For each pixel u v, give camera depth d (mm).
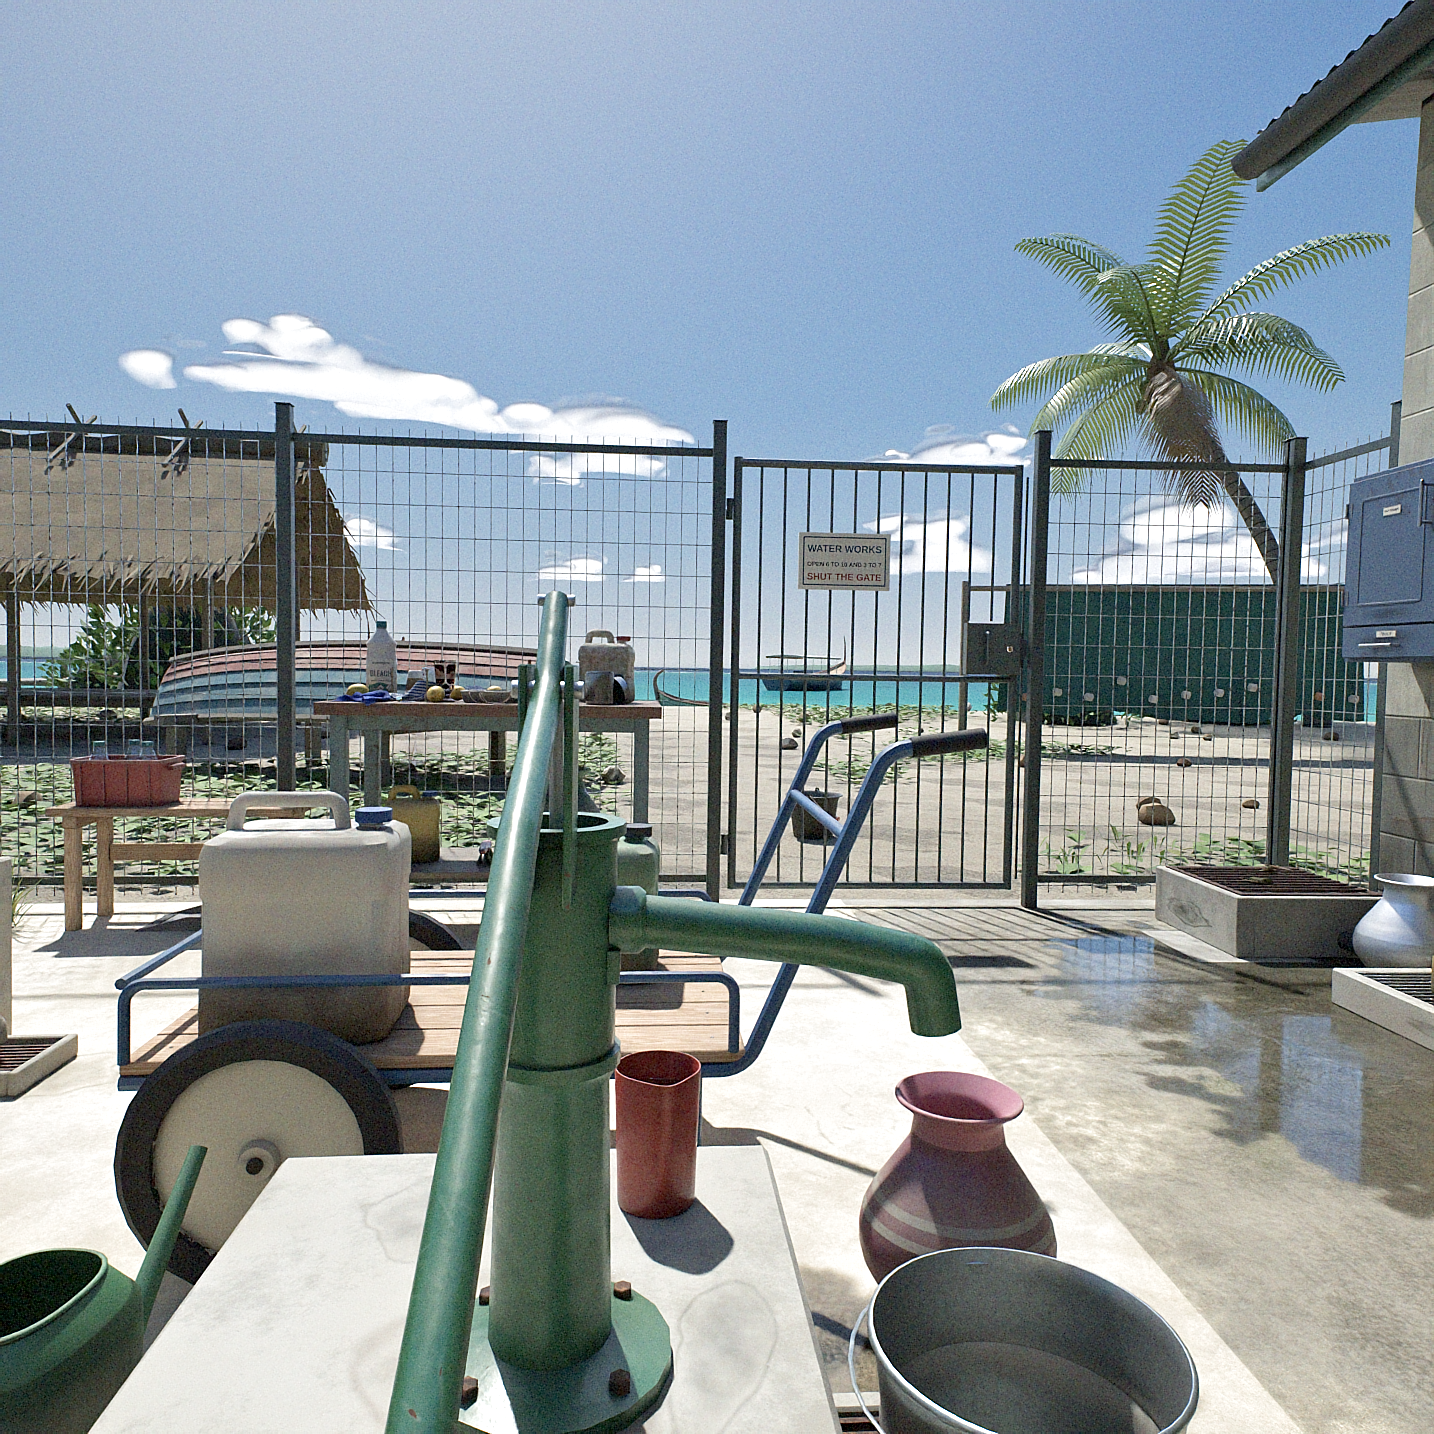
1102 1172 1966
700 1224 1188
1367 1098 2347
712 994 1949
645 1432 872
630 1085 1193
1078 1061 2517
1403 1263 1698
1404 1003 2744
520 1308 901
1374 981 2896
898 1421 942
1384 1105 2312
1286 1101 2316
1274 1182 1948
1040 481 4055
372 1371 942
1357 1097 2350
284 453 3826
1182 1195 1889
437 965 2112
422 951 2213
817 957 936
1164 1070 2475
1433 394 3428
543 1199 896
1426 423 3454
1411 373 3525
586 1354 914
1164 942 3650
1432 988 2779
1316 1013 2922
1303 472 4137
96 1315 1114
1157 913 3987
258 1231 1167
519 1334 902
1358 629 3396
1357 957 3509
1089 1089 2351
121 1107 2191
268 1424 879
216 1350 971
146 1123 1518
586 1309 912
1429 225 3468
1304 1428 1325
